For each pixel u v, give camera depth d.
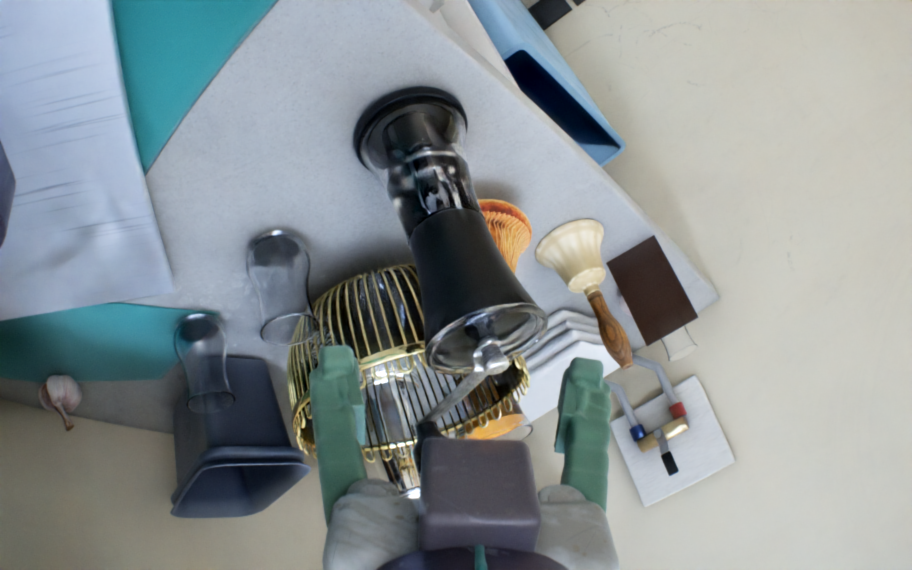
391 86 0.425
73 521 0.566
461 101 0.460
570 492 0.204
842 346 0.873
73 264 0.421
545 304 0.798
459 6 0.919
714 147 1.101
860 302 0.871
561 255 0.656
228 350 0.643
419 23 0.386
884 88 0.911
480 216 0.402
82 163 0.349
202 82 0.359
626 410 1.022
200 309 0.564
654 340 0.695
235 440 0.581
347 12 0.359
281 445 0.614
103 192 0.378
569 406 0.255
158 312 0.540
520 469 0.166
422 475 0.162
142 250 0.443
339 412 0.239
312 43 0.370
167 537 0.673
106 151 0.351
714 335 1.015
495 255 0.378
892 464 0.765
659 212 1.137
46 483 0.561
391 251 0.593
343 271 0.594
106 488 0.637
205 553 0.708
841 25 0.985
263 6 0.330
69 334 0.513
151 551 0.639
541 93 1.306
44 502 0.544
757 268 0.998
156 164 0.400
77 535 0.559
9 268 0.390
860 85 0.943
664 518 0.971
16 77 0.271
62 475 0.589
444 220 0.386
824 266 0.925
